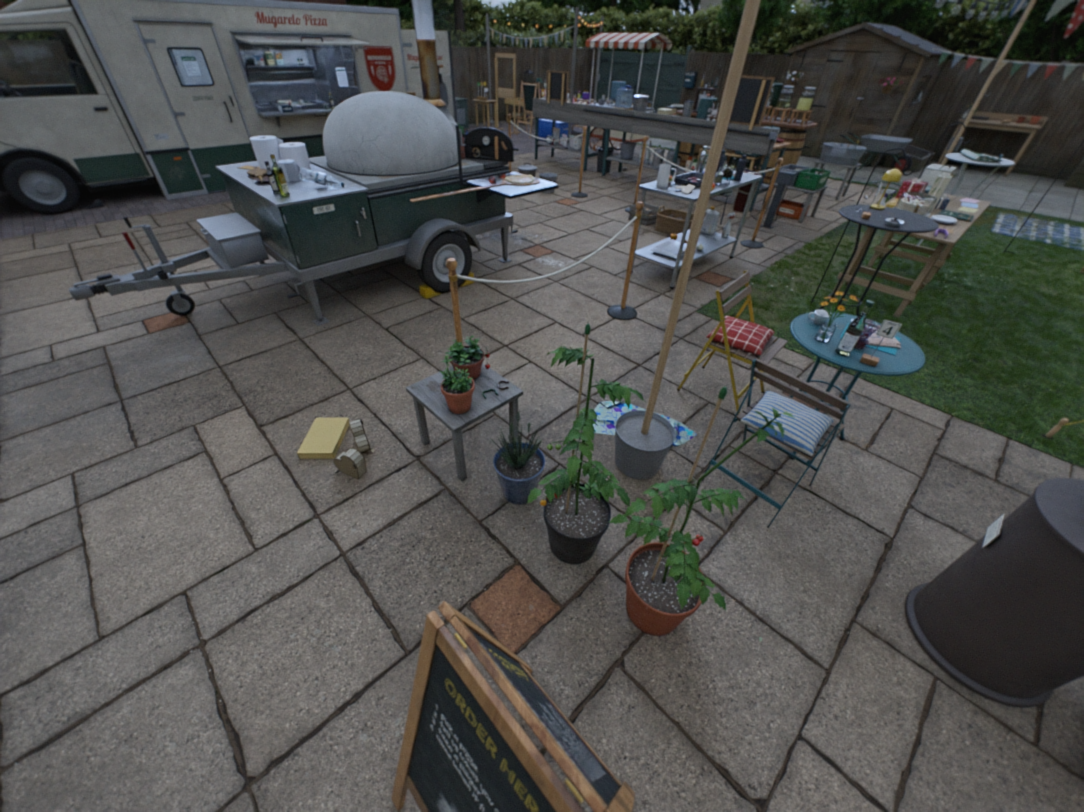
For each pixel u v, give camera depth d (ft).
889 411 9.898
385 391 10.120
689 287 14.781
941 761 5.034
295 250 10.989
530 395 10.105
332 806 4.643
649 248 15.486
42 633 5.923
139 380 10.272
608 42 28.023
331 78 27.736
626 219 20.398
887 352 7.393
